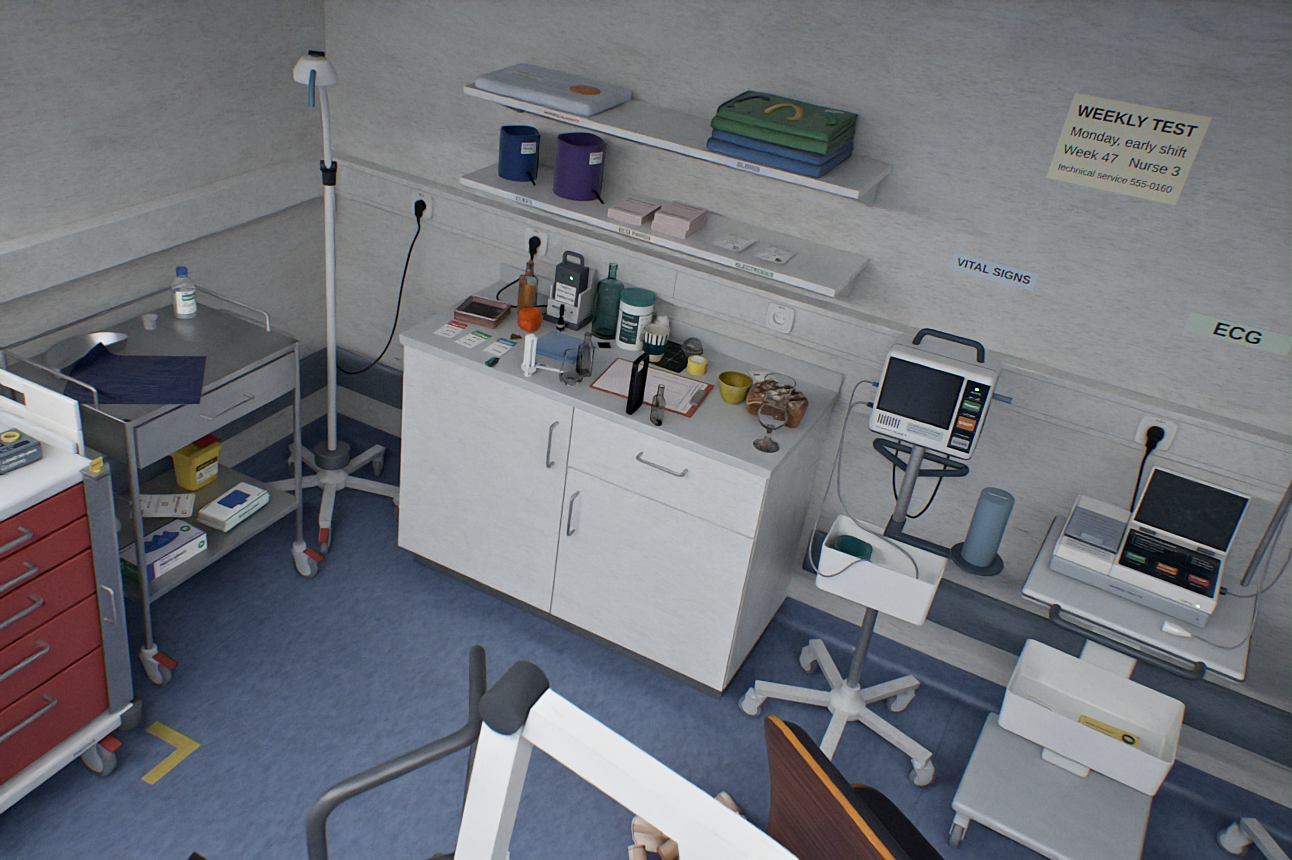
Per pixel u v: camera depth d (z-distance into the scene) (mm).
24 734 2756
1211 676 3294
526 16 3493
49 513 2586
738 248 3194
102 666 2899
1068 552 2800
